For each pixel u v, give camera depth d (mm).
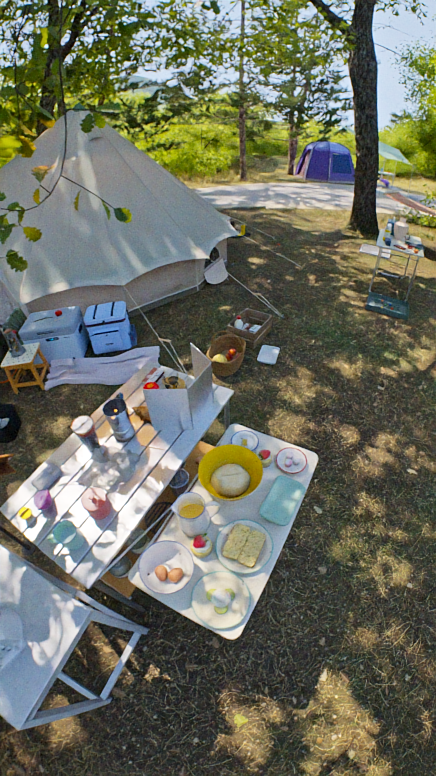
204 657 1175
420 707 881
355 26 3488
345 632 1229
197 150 13321
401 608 1279
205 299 3761
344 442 2135
